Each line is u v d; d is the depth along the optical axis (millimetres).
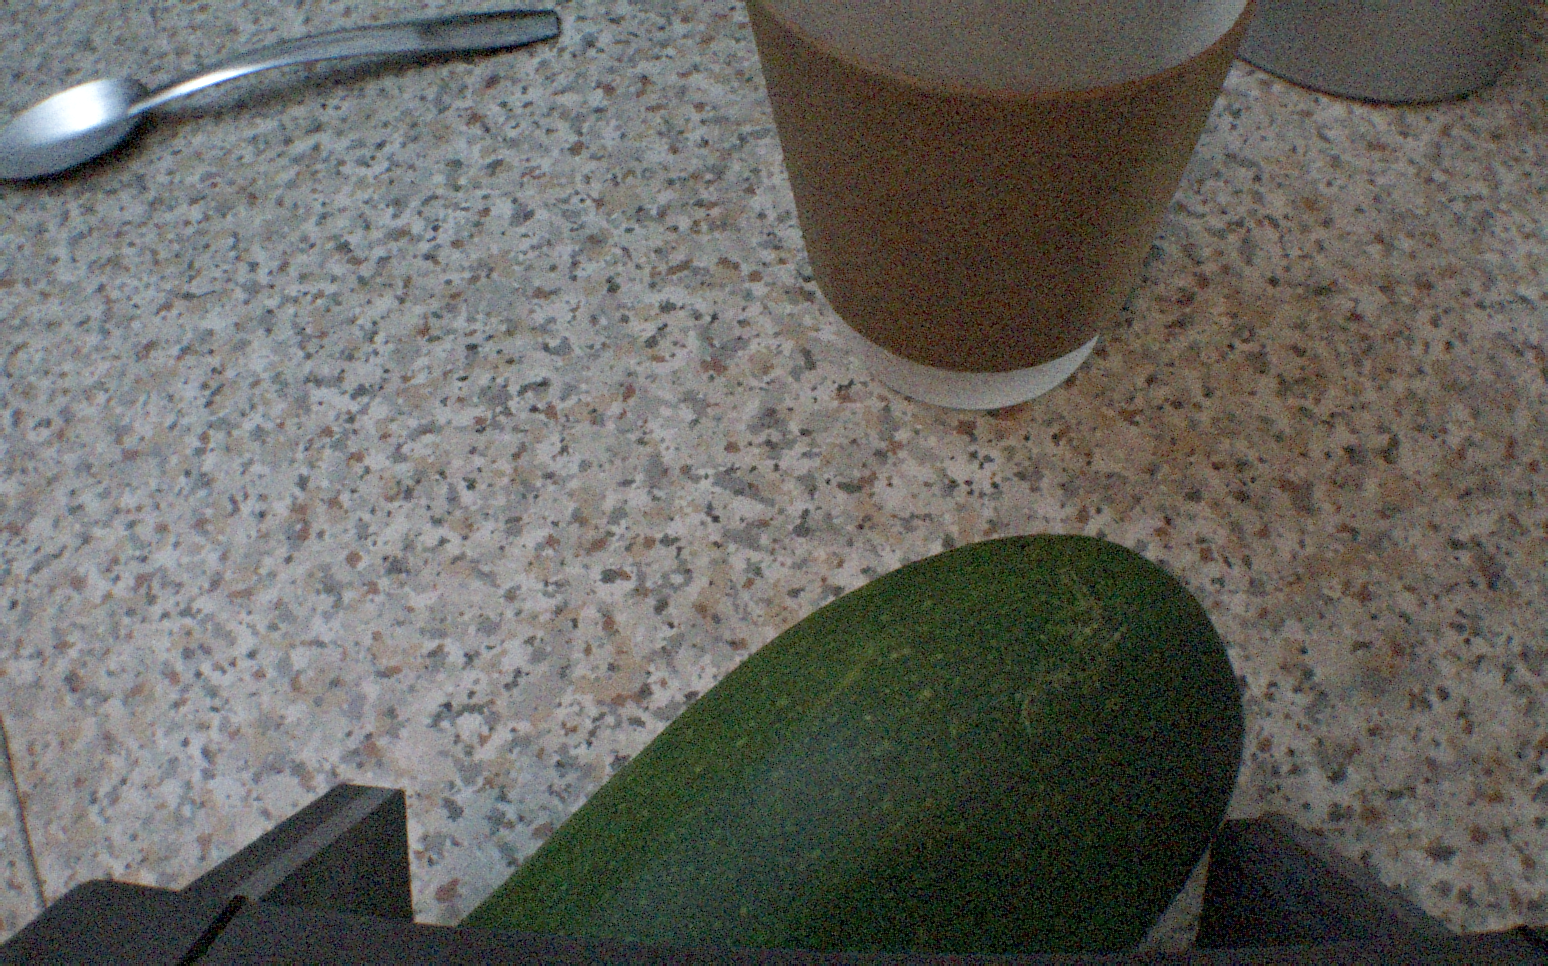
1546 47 220
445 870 154
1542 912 137
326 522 183
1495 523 166
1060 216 134
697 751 112
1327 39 204
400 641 172
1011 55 111
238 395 197
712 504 179
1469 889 140
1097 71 113
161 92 231
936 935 98
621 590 173
